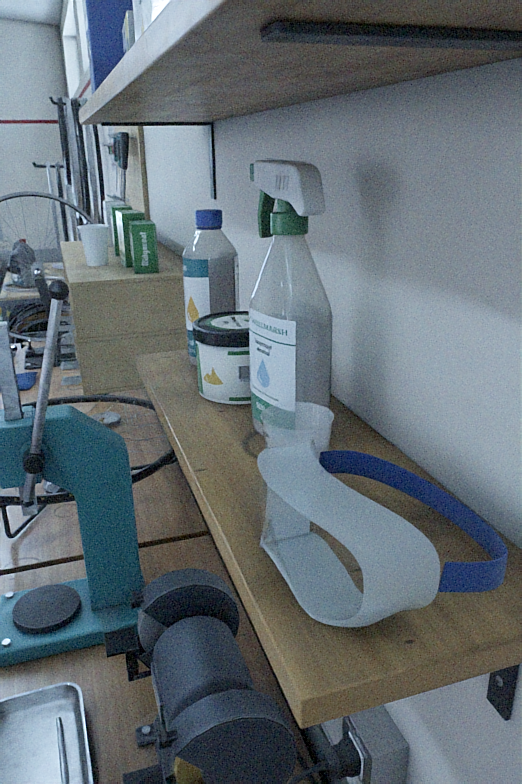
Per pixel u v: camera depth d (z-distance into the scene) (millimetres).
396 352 583
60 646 1131
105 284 1240
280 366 569
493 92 417
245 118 915
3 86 5286
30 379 2506
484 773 531
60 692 1035
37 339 2777
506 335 435
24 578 1345
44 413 979
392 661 348
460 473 509
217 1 242
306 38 280
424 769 635
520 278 415
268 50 343
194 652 868
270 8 244
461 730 558
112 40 850
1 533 1508
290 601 396
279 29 266
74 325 1322
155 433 2036
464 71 442
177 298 1295
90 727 991
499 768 509
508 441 447
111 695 1049
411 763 662
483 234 444
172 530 1508
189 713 758
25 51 5251
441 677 353
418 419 560
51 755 944
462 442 501
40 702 1026
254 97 627
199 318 737
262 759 777
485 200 438
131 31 719
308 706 328
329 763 675
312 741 984
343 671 342
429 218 505
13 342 3840
